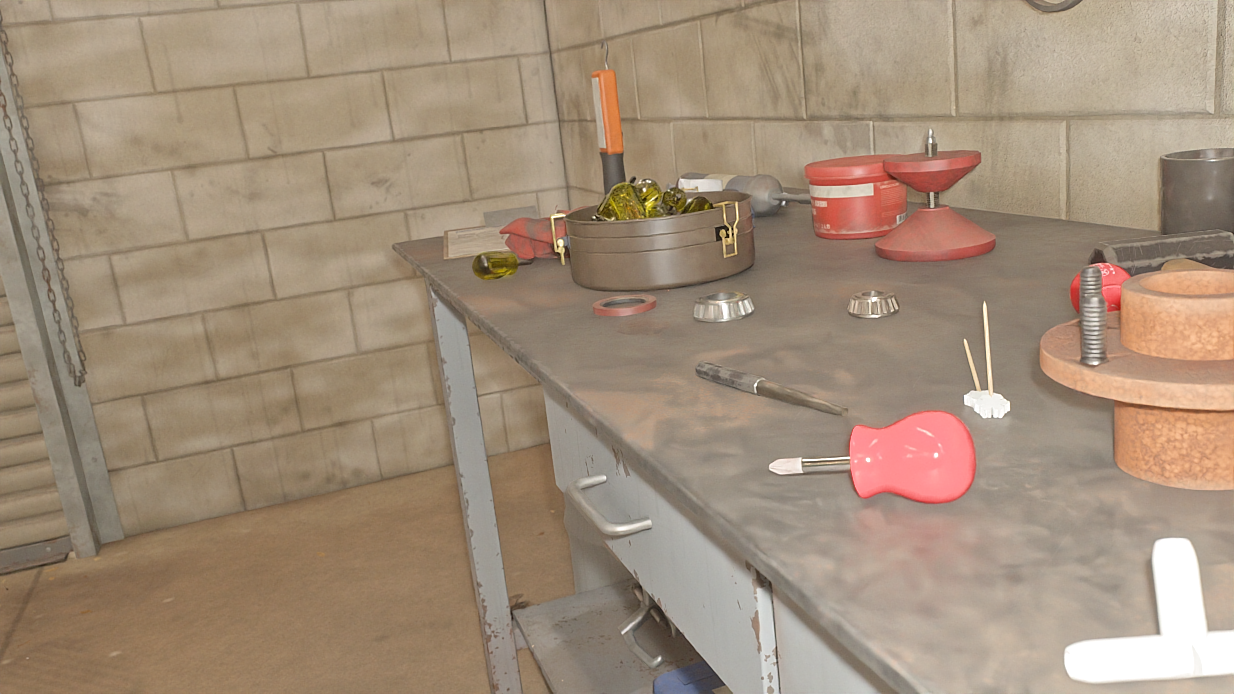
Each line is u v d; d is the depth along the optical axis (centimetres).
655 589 74.3
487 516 175.8
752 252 113.4
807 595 43.4
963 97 136.8
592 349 87.0
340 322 306.7
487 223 172.5
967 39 133.9
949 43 137.5
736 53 196.3
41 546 284.9
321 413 310.1
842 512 50.6
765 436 62.1
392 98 299.0
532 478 308.0
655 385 74.9
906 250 107.5
